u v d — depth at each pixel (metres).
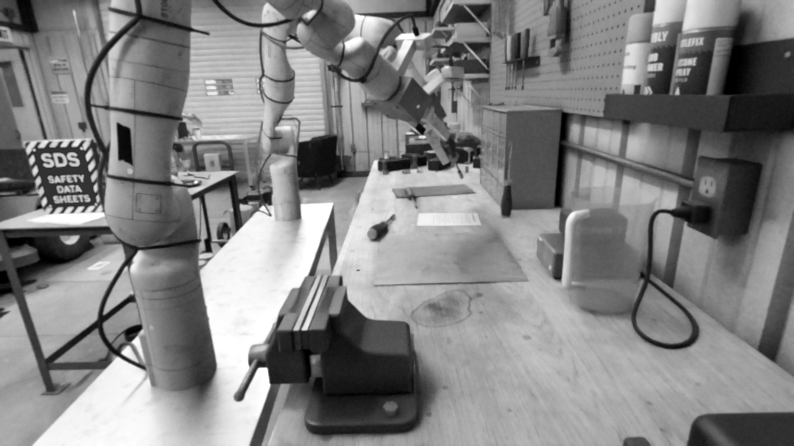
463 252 0.989
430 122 0.933
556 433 0.467
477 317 0.710
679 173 0.762
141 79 0.522
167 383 0.660
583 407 0.504
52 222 1.727
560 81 1.250
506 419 0.489
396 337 0.529
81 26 6.148
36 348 1.884
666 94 0.693
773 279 0.574
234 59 6.207
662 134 0.809
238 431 0.579
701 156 0.638
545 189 1.310
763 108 0.527
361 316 0.556
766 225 0.582
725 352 0.596
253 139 6.051
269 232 1.420
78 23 6.133
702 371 0.559
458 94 3.644
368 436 0.472
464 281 0.839
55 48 6.223
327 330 0.462
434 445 0.457
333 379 0.507
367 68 0.807
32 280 3.152
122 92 0.526
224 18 6.058
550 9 1.200
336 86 6.180
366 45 0.793
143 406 0.633
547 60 1.355
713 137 0.677
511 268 0.894
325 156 5.794
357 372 0.504
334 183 6.308
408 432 0.475
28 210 3.185
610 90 0.954
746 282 0.622
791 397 0.508
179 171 5.534
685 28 0.617
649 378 0.549
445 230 1.155
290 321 0.469
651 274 0.847
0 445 1.661
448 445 0.456
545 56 1.372
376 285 0.840
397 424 0.471
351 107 6.451
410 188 1.527
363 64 0.798
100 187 0.592
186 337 0.648
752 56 0.589
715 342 0.620
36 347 1.882
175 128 0.565
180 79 0.552
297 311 0.491
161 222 0.577
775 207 0.568
